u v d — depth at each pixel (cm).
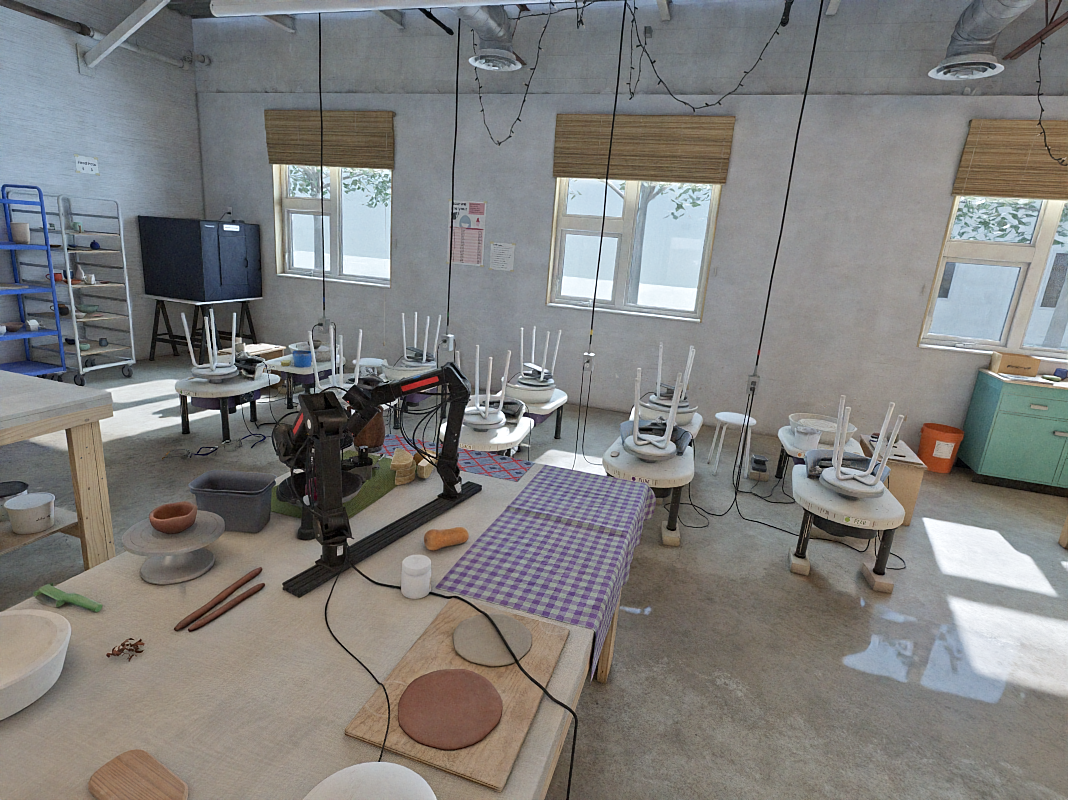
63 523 271.0
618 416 601.0
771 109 513.8
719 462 490.6
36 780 91.3
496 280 628.8
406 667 119.4
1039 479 469.7
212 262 644.6
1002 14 305.7
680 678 238.4
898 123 487.5
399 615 137.2
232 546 160.5
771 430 574.4
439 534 165.2
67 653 117.6
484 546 170.5
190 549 139.5
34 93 538.0
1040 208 483.2
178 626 126.0
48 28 540.7
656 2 528.4
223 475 173.7
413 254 652.6
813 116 505.2
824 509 312.9
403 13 600.4
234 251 670.2
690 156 536.9
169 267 648.0
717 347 572.9
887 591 312.8
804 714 224.6
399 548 166.1
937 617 294.6
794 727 218.0
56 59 550.6
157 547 138.2
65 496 347.2
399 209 645.7
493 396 428.5
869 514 307.6
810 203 520.5
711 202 559.1
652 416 436.2
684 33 526.9
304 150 661.7
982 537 388.8
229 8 366.9
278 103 663.2
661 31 532.3
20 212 541.8
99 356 631.7
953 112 474.4
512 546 171.8
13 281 544.9
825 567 334.5
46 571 275.2
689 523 375.7
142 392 556.4
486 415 375.8
